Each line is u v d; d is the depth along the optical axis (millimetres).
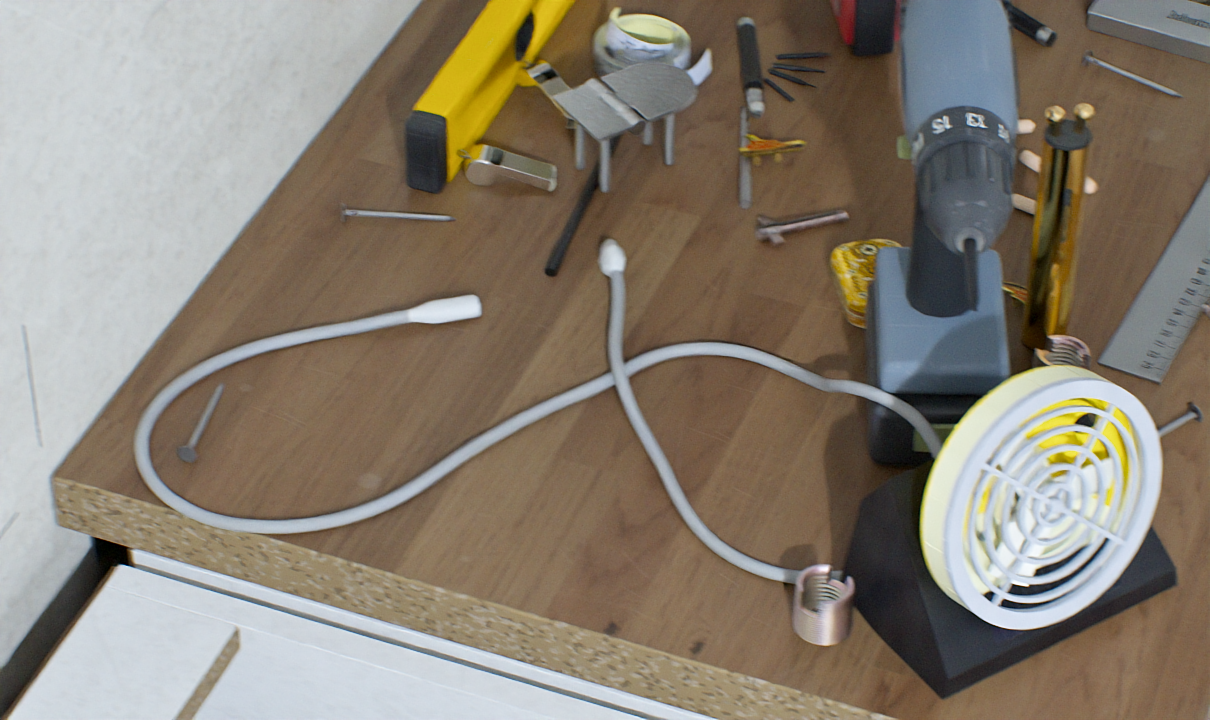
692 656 1756
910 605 1739
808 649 1760
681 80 2046
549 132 2090
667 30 2145
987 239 1686
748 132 2085
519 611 1781
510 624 1788
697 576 1800
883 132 2091
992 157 1704
